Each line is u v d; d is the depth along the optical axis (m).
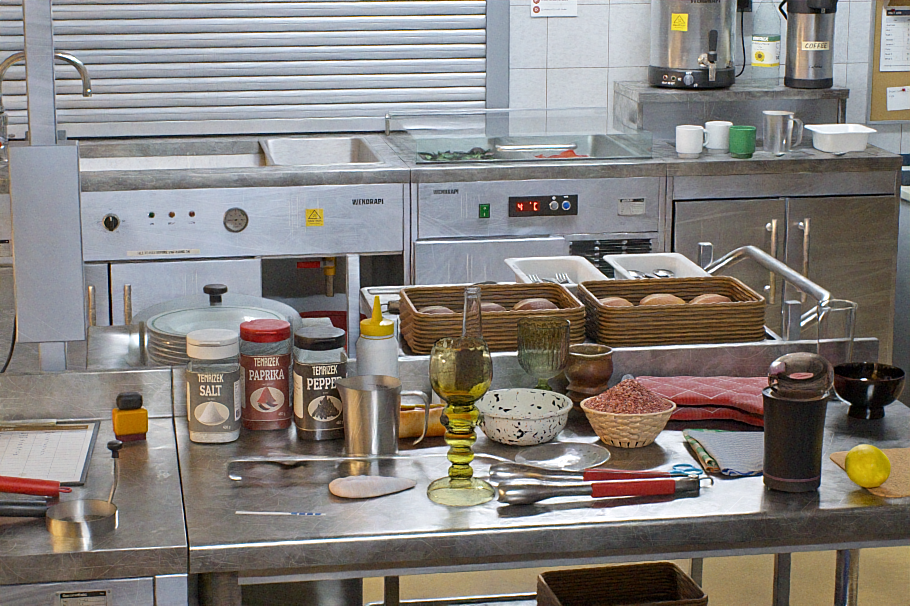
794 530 2.779
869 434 3.136
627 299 3.701
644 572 4.119
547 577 4.074
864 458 2.842
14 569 2.604
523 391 3.169
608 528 2.731
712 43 5.993
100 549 2.620
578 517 2.747
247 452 3.039
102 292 5.488
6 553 2.605
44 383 3.181
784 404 2.806
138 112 6.119
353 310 3.919
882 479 2.833
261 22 6.119
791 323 3.504
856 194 5.814
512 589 4.902
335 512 2.766
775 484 2.844
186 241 5.515
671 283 3.706
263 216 5.536
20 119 6.064
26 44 3.110
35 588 2.615
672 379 3.279
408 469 2.957
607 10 6.333
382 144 6.026
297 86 6.183
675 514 2.760
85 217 5.454
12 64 5.648
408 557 2.692
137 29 6.062
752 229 5.763
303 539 2.665
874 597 4.853
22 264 3.177
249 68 6.146
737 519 2.761
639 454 3.032
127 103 6.108
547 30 6.316
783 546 2.823
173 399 3.223
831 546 2.835
